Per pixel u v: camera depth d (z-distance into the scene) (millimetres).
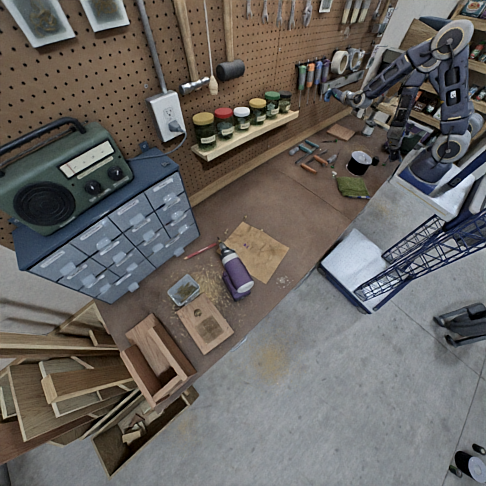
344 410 1220
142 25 378
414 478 997
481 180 751
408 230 2002
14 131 348
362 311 1526
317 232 927
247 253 873
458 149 593
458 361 1328
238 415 1230
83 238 482
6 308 600
